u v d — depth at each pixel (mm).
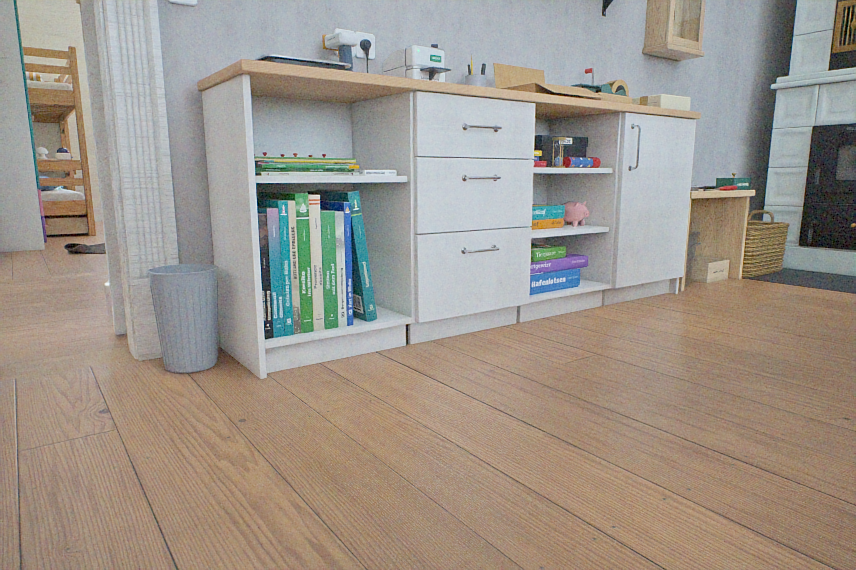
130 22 1554
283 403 1363
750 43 3410
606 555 813
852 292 2649
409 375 1555
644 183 2339
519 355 1728
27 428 1230
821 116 3143
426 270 1767
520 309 2111
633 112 2234
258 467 1062
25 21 6454
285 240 1536
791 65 3268
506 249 1949
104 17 1521
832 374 1556
